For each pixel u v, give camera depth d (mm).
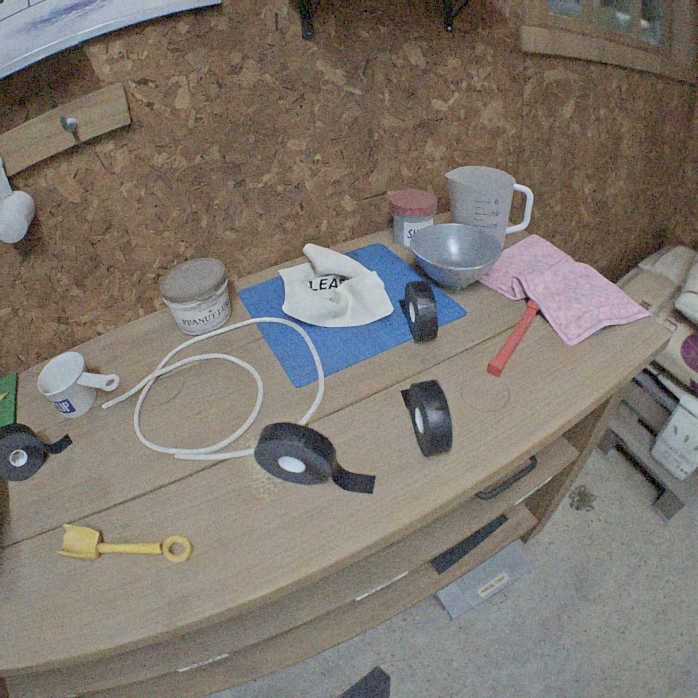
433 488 475
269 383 609
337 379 607
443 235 762
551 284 694
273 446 443
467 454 504
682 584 933
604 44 833
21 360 655
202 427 557
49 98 448
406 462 504
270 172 718
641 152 1218
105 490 485
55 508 460
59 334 676
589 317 630
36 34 364
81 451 530
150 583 396
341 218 846
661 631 843
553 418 529
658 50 1058
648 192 1390
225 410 577
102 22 411
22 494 471
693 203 1485
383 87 711
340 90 680
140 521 454
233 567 415
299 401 582
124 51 468
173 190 650
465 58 738
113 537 436
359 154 778
